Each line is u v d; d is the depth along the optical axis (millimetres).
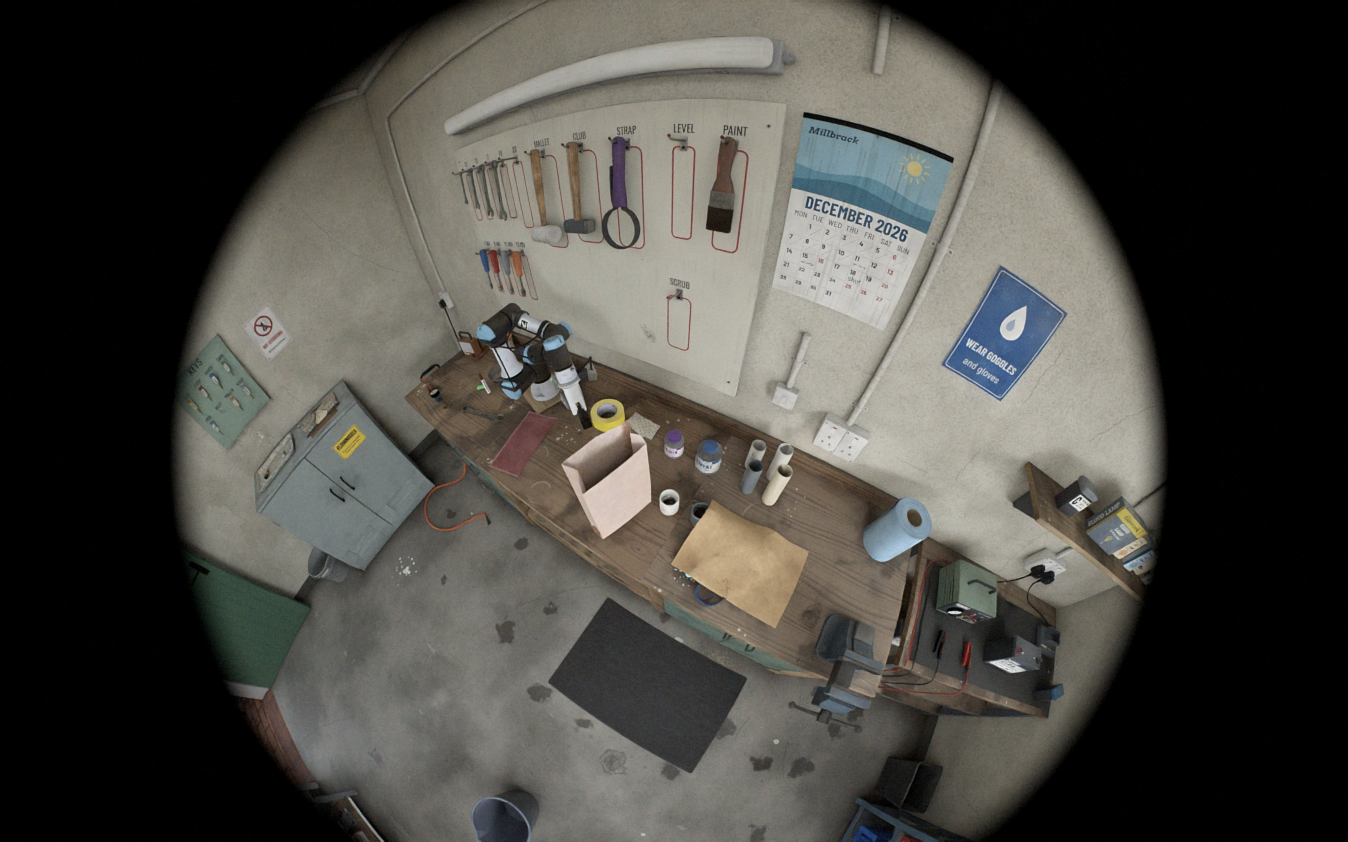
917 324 551
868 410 791
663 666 1434
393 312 1520
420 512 1902
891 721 1148
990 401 534
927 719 1101
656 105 438
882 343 638
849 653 600
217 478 664
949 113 212
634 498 883
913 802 717
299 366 1058
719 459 1015
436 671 1300
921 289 481
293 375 1038
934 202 352
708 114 420
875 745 1081
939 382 603
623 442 808
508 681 1333
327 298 1064
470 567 1703
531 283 1102
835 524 960
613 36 327
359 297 1254
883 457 866
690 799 1006
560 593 1652
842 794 939
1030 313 350
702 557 877
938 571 868
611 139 496
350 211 918
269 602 974
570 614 1585
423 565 1676
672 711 1292
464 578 1657
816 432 951
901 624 967
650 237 729
